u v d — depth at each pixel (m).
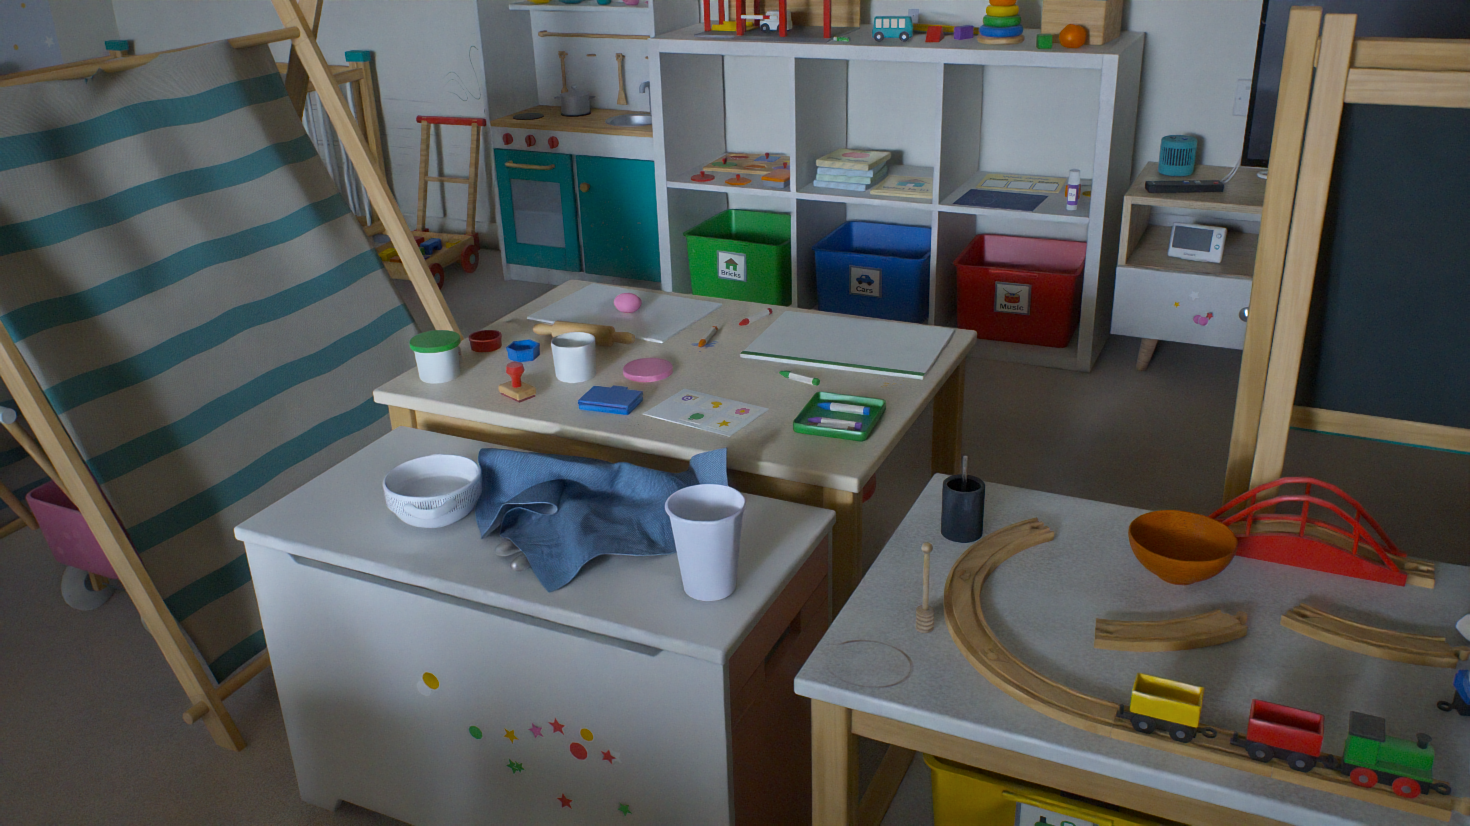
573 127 3.574
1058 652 1.331
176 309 2.022
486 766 1.557
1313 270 1.520
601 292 2.268
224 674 1.909
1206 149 3.129
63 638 2.163
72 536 2.064
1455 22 2.565
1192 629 1.341
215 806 1.764
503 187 3.763
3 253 1.814
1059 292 3.076
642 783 1.444
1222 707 1.239
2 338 1.733
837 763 1.343
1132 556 1.503
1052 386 3.013
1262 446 1.596
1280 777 1.141
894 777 1.584
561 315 2.162
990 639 1.342
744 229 3.700
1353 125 1.525
